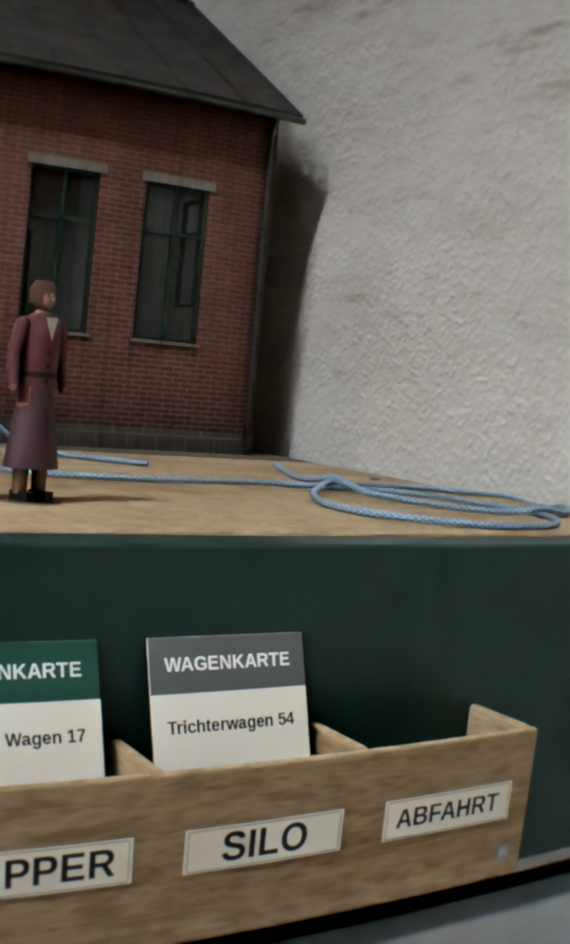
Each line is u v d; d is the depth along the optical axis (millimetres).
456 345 670
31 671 319
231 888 328
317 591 372
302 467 701
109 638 334
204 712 345
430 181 693
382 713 392
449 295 676
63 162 678
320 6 802
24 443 394
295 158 824
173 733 338
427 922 433
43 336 394
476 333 655
